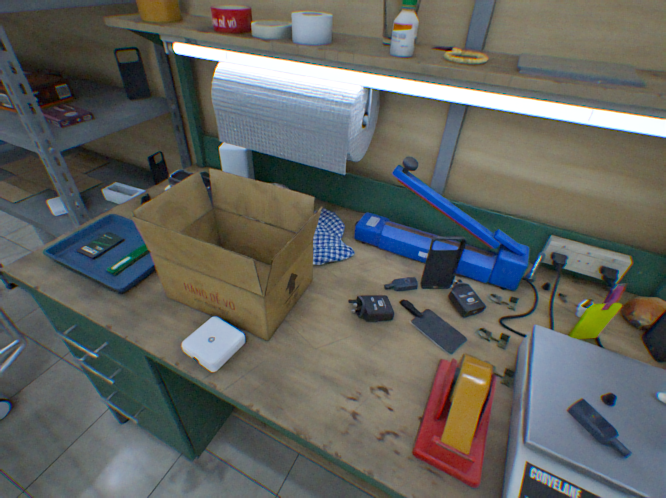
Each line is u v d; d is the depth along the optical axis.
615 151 0.845
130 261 0.987
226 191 0.921
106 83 1.519
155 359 0.790
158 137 1.555
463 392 0.611
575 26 0.760
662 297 0.919
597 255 0.919
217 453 1.417
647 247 0.925
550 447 0.560
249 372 0.750
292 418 0.679
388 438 0.656
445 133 0.982
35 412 1.520
